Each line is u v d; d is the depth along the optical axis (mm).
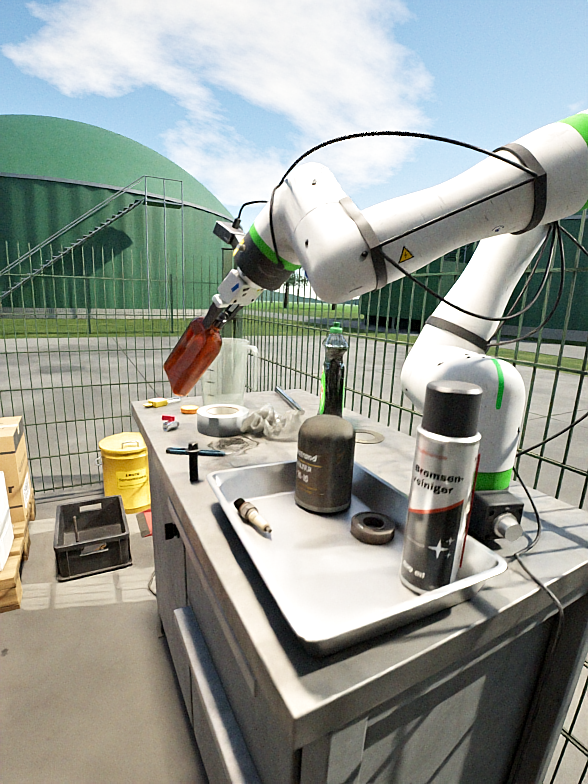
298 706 315
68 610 1481
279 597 369
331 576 472
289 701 319
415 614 396
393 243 498
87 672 1232
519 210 500
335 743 351
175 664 1101
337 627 336
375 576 475
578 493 2644
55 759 974
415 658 366
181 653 986
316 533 561
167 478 729
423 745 529
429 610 406
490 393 531
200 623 748
